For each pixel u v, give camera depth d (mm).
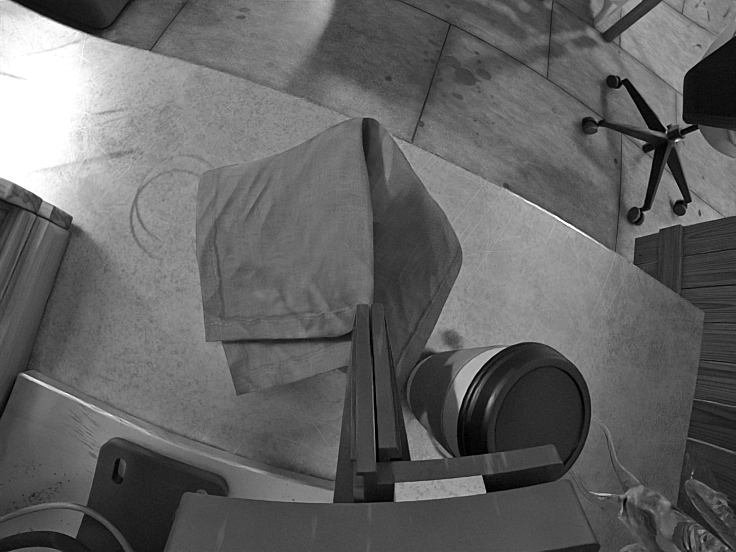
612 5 1438
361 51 1187
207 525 76
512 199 278
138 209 217
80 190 208
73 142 209
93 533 164
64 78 211
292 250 213
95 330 202
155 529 172
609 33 1508
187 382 213
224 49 1079
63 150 207
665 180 1509
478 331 259
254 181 222
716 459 791
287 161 216
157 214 220
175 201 223
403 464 97
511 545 69
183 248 221
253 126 240
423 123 1202
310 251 202
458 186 268
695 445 840
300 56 1135
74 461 175
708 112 928
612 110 1467
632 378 292
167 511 176
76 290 201
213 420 213
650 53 1644
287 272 214
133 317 209
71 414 178
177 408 209
